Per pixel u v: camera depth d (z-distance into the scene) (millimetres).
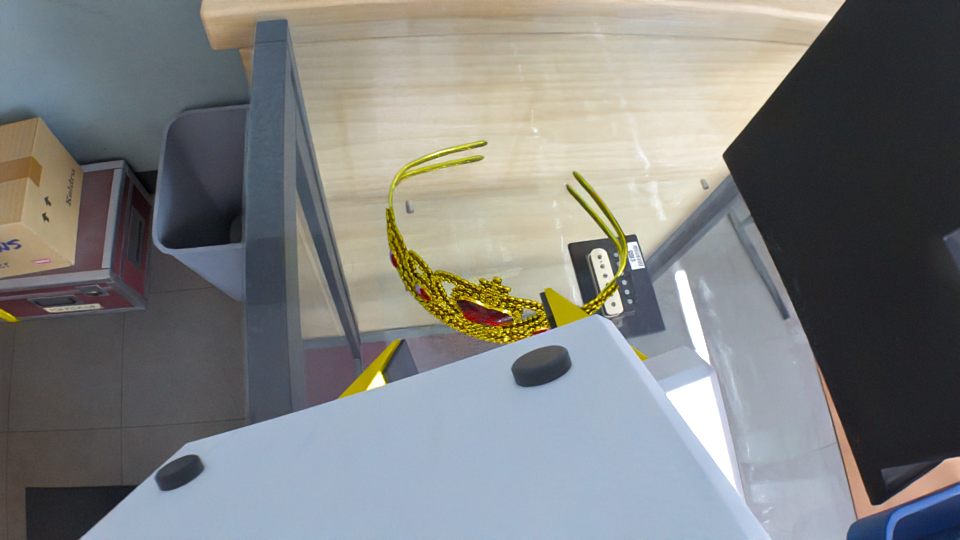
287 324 274
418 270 825
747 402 1277
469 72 450
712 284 1398
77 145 1056
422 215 668
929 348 217
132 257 1109
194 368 1131
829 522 1173
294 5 353
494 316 232
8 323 1088
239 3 346
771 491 1191
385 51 411
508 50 433
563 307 153
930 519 260
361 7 366
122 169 1085
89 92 931
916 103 201
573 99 507
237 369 1146
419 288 254
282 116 323
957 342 201
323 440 57
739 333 1351
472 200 655
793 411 1283
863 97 229
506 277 918
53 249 907
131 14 802
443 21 393
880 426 252
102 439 1032
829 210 266
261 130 316
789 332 1373
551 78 474
